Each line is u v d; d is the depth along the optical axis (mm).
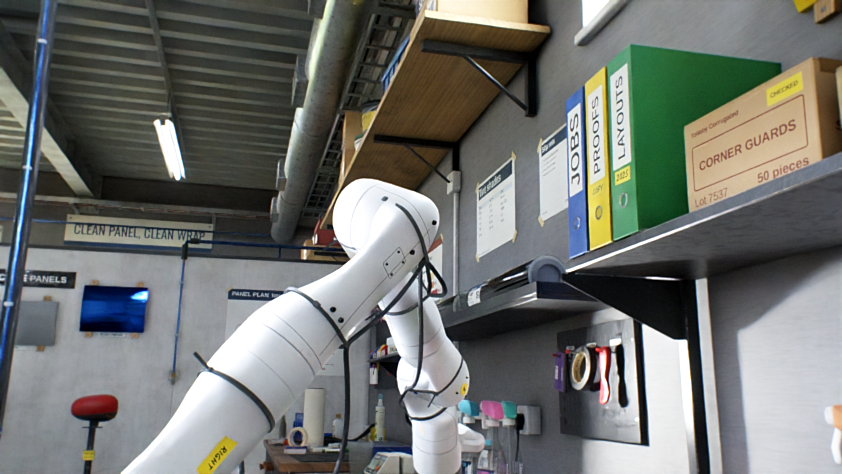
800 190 861
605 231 1256
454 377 1022
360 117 4436
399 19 4904
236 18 5132
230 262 5097
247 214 8761
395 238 790
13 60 5771
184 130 7346
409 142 3238
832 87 903
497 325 2326
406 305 930
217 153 7939
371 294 782
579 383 1866
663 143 1200
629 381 1713
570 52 2192
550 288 1714
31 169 3018
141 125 7256
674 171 1195
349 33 3498
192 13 5070
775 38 1343
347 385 765
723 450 1406
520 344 2421
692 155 1101
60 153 7068
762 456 1306
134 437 4739
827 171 804
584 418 1920
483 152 2939
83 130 7393
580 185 1360
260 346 709
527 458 2312
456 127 3118
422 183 3948
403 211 798
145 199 8858
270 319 728
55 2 3197
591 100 1342
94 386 4745
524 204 2465
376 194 822
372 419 4934
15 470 4555
